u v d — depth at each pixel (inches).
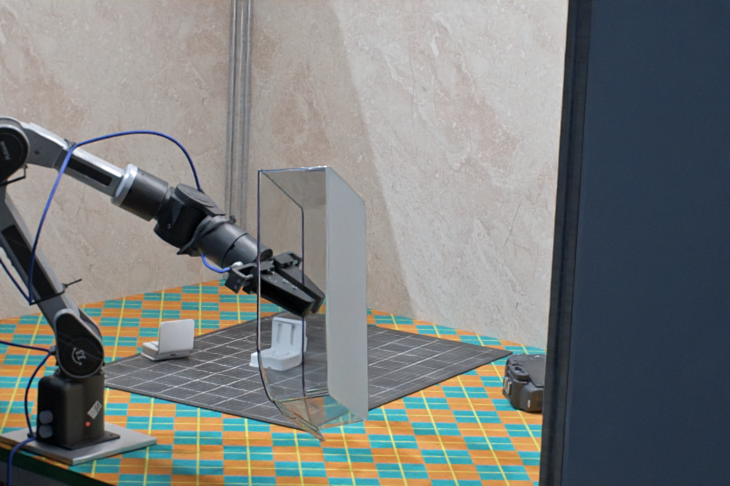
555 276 82.55
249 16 146.09
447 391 121.70
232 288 102.56
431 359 128.66
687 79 85.78
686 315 88.71
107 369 122.65
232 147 147.87
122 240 141.52
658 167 85.10
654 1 82.91
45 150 103.75
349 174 142.20
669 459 89.50
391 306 141.10
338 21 141.24
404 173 138.98
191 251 105.94
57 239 136.92
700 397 90.74
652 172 84.80
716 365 91.40
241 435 110.77
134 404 115.82
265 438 110.42
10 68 131.59
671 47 84.43
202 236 105.11
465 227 136.12
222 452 107.55
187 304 141.15
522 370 118.51
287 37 144.48
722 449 93.01
